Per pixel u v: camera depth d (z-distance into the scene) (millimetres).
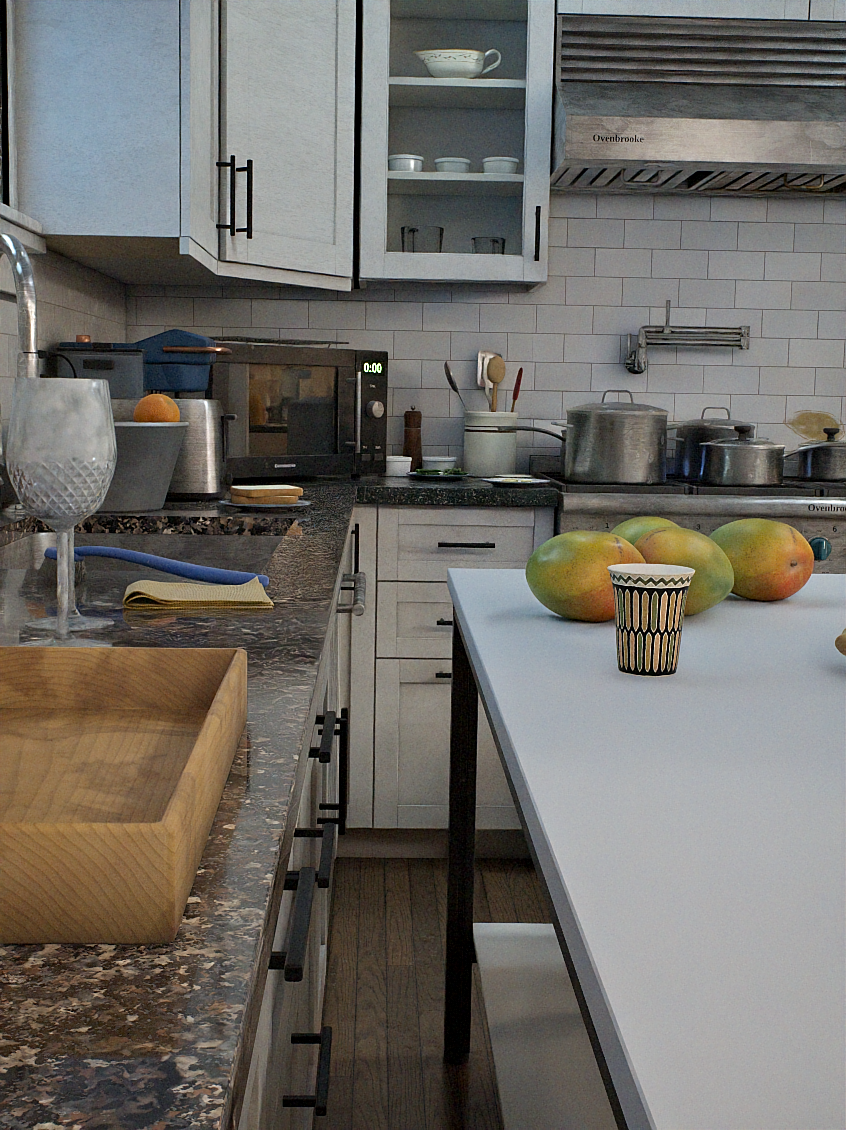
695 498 3221
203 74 2860
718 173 3504
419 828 3394
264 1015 1054
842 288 3869
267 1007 1084
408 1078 2381
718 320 3869
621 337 3866
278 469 3325
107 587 1505
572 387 3878
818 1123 567
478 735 3379
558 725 1250
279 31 3200
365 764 3372
